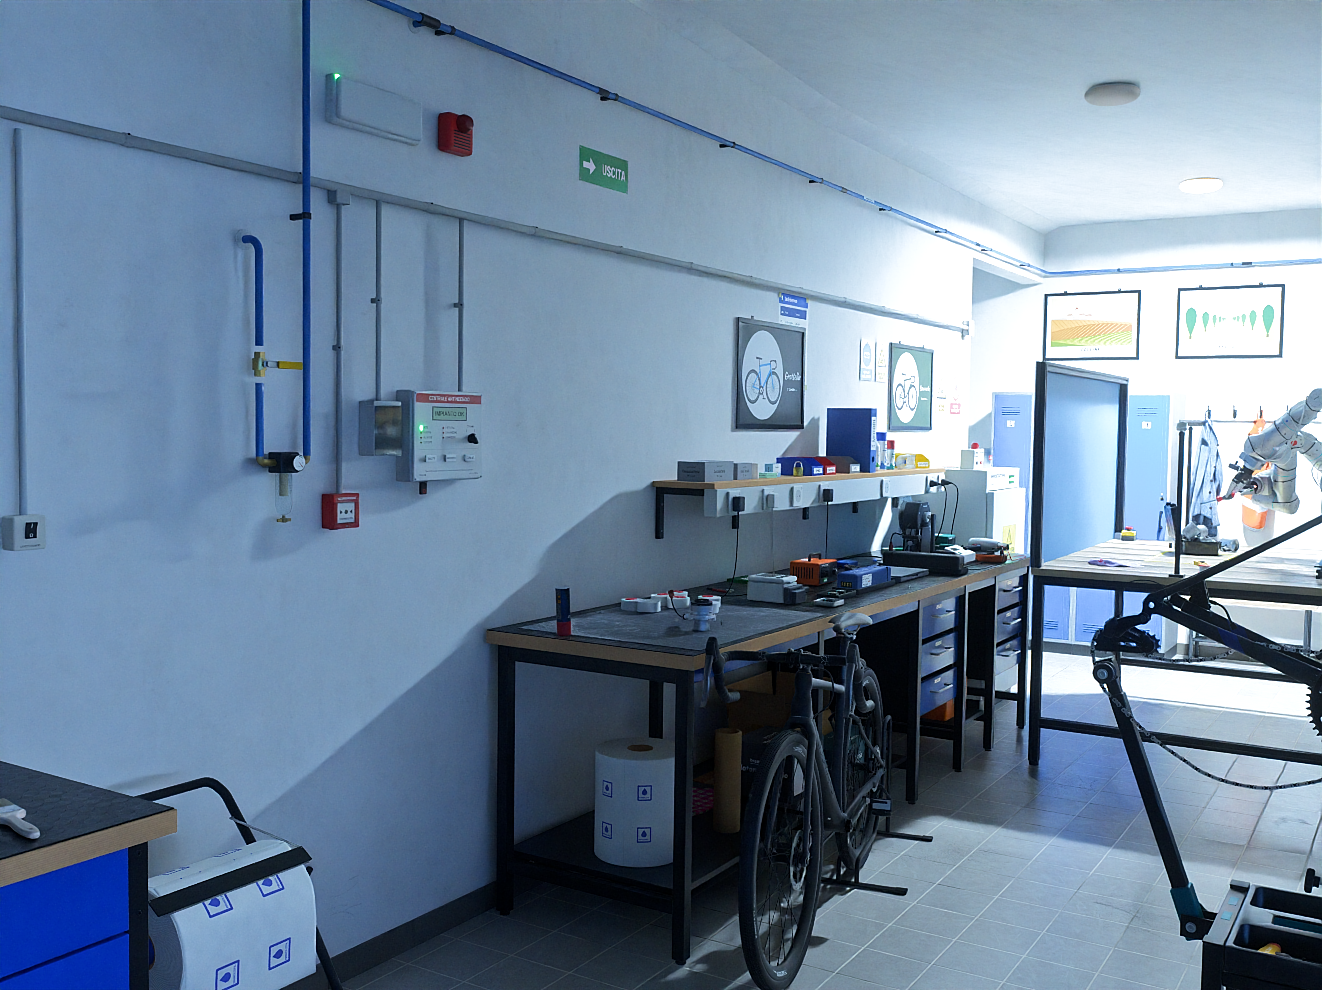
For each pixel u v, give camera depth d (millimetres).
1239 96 5464
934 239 7165
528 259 4029
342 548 3396
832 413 5920
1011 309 9226
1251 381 8394
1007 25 4654
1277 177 7187
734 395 5229
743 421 5289
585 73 4251
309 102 3154
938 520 6853
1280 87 5312
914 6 4517
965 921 3936
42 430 2657
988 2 4450
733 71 5113
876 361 6497
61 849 1901
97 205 2744
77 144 2698
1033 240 8849
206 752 3046
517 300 3990
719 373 5114
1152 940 3810
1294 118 5833
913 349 6917
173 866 2978
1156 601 2433
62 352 2688
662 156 4683
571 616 4176
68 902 1947
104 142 2752
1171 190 7619
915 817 4979
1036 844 4675
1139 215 8520
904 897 4130
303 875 2650
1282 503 6335
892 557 5700
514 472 4012
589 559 4385
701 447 5014
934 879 4298
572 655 3751
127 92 2795
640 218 4573
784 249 5566
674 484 4658
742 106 5188
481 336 3849
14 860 1839
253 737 3165
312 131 3250
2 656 2602
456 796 3835
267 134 3127
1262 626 8415
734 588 4950
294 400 3234
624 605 4316
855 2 4505
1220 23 4541
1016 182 7439
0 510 2586
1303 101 5531
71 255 2697
